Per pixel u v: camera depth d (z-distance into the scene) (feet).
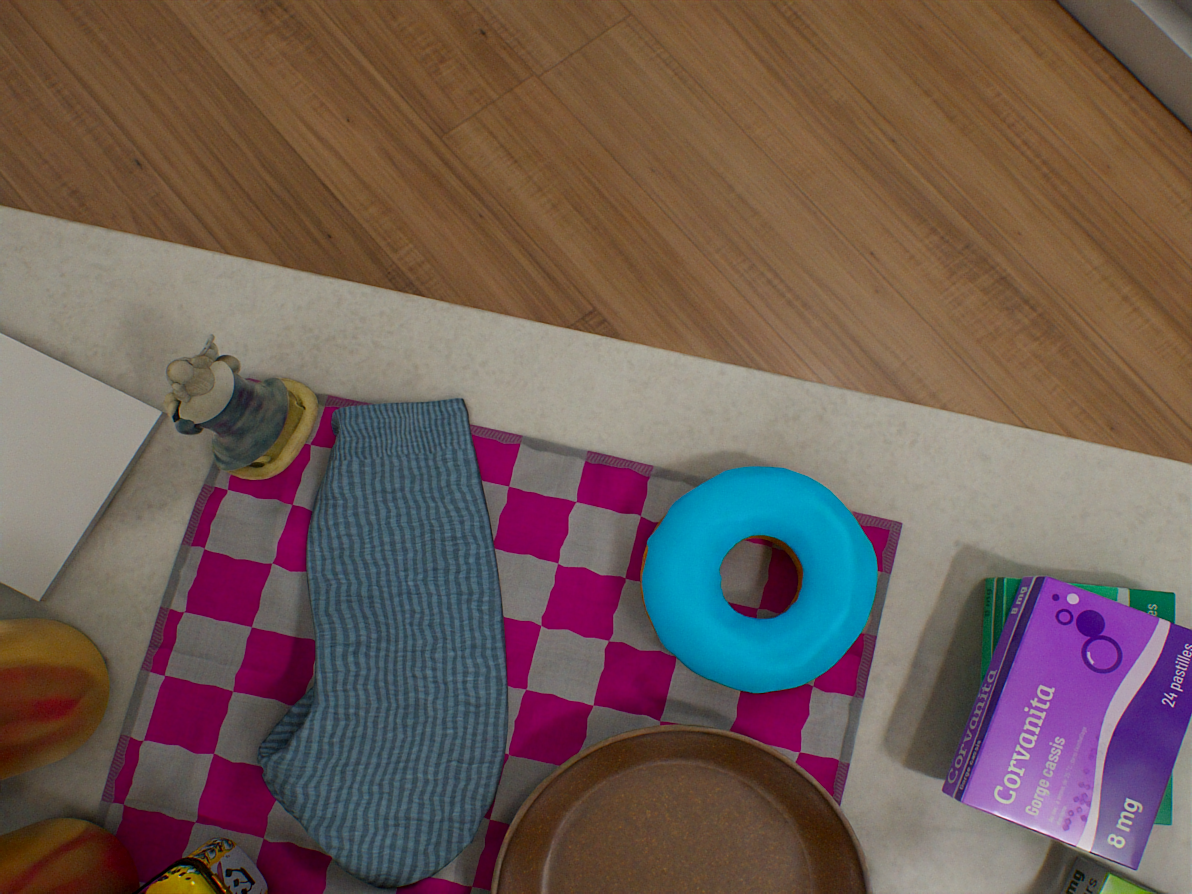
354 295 1.494
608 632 1.417
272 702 1.397
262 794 1.379
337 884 1.361
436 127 5.094
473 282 4.968
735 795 1.369
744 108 5.124
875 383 4.905
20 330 1.481
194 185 5.036
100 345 1.479
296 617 1.416
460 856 1.368
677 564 1.314
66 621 1.416
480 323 1.489
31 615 1.417
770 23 5.198
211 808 1.375
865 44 5.184
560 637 1.414
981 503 1.453
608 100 5.125
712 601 1.317
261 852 1.367
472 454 1.443
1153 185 5.076
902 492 1.454
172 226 5.001
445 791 1.359
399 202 5.030
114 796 1.377
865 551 1.332
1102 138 5.113
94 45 5.149
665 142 5.091
